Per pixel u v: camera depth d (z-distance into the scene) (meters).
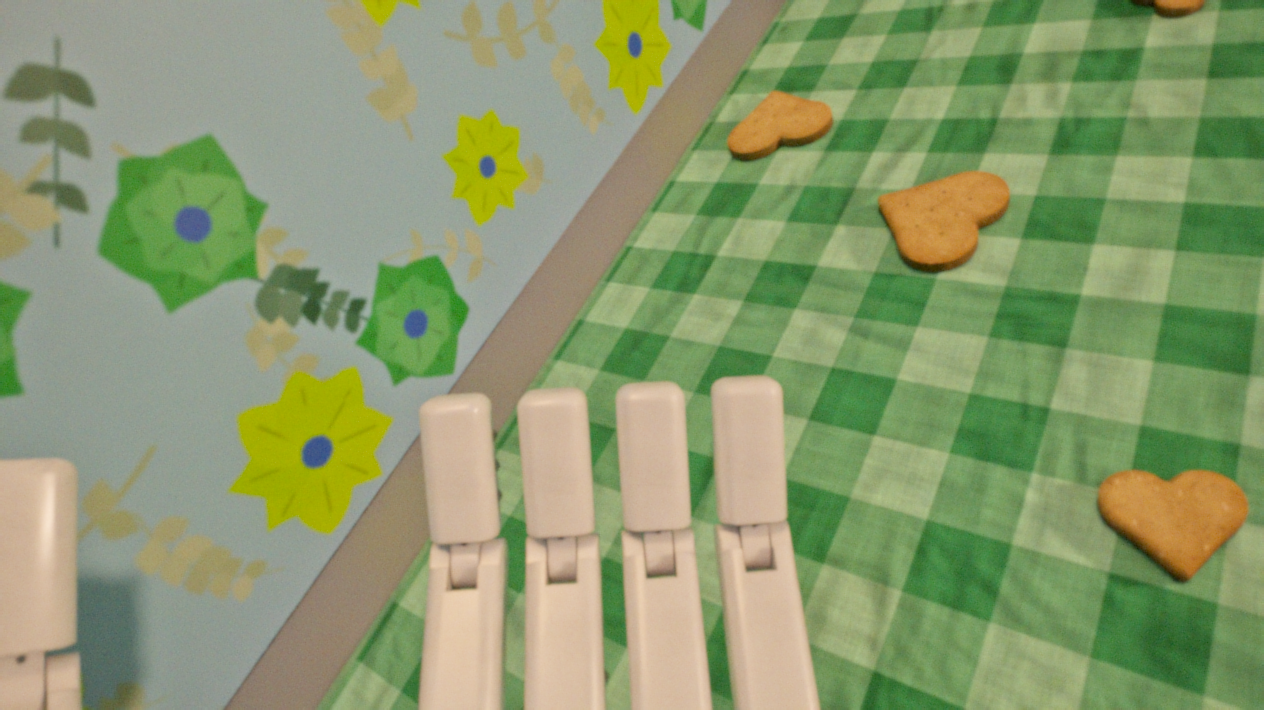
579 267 0.479
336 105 0.361
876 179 0.419
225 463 0.347
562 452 0.143
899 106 0.451
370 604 0.372
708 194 0.472
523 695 0.307
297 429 0.375
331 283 0.376
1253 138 0.335
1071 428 0.286
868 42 0.508
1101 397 0.289
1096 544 0.257
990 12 0.475
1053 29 0.440
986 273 0.348
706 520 0.325
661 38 0.563
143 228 0.302
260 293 0.347
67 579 0.109
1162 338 0.294
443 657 0.136
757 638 0.137
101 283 0.293
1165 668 0.226
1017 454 0.288
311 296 0.369
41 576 0.106
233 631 0.365
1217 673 0.220
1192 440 0.265
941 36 0.480
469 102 0.427
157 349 0.315
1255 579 0.231
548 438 0.143
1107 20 0.426
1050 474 0.278
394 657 0.345
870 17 0.527
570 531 0.145
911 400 0.322
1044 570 0.258
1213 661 0.223
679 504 0.145
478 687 0.133
